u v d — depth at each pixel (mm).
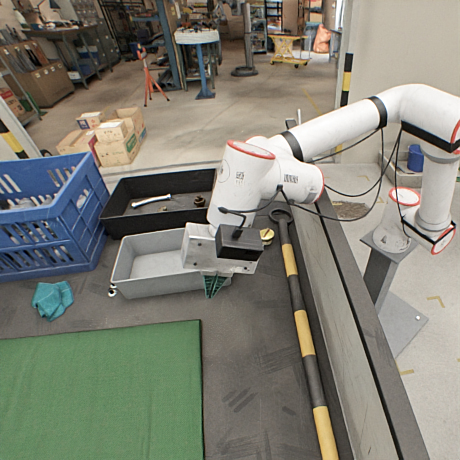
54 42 4202
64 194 749
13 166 875
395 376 419
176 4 4043
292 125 1011
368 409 481
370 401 467
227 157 430
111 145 2467
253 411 649
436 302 1703
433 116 576
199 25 4747
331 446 577
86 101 4113
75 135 2517
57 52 4576
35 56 3738
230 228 447
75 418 591
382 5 1763
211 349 746
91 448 554
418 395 1328
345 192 2412
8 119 1923
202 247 497
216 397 664
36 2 4209
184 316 806
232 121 3404
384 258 1169
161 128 3264
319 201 695
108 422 595
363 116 612
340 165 2723
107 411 611
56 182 2432
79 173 832
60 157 894
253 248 447
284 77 5068
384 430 412
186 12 4358
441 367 1427
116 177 2487
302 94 4295
